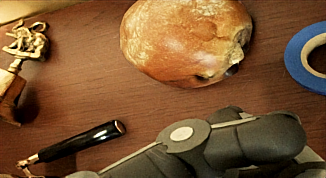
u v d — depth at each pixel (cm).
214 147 8.7
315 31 22.7
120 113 30.2
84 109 31.9
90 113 31.5
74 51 33.9
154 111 28.8
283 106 24.5
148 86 29.5
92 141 28.6
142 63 25.0
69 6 35.6
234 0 24.0
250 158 8.4
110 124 28.4
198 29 22.6
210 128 9.1
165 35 22.8
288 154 8.2
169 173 8.7
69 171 31.3
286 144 8.1
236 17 23.4
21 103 35.6
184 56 23.0
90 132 28.8
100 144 30.4
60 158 32.0
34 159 30.1
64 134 32.3
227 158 8.6
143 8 24.1
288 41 25.3
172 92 28.4
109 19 32.8
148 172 8.7
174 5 22.8
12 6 37.2
